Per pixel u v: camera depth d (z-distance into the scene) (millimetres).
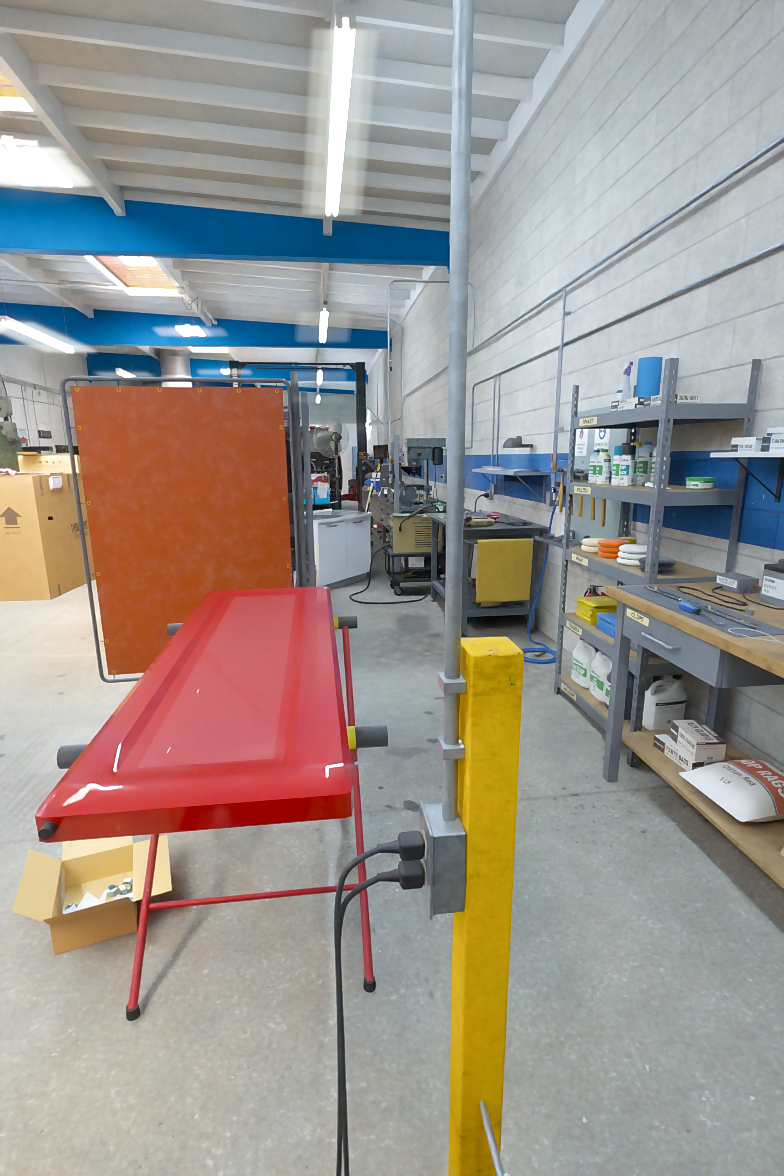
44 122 4995
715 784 2083
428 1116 1318
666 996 1604
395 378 12903
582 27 3737
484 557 4541
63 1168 1228
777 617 2018
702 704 2885
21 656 4443
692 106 2786
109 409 2940
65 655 4456
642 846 2218
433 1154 1246
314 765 1099
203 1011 1574
